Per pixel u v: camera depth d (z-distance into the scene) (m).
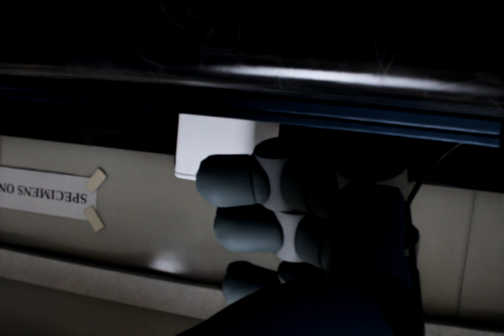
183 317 0.737
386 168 0.218
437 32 0.063
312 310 0.142
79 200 0.758
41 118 0.742
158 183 0.729
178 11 0.071
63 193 0.763
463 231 0.641
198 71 0.072
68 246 0.771
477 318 0.645
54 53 0.076
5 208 0.792
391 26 0.064
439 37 0.063
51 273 0.760
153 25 0.072
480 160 0.612
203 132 0.371
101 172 0.745
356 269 0.167
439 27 0.063
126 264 0.751
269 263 0.702
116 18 0.073
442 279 0.651
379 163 0.221
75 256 0.769
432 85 0.065
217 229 0.273
